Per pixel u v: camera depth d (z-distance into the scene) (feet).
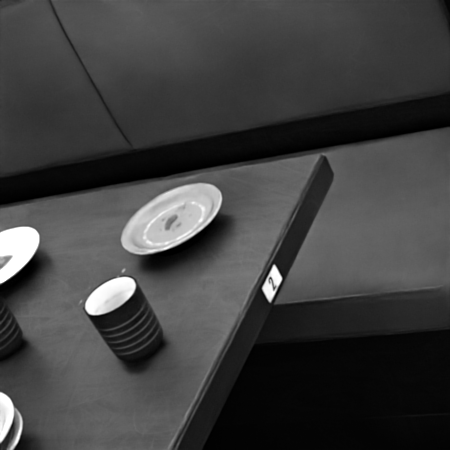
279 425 7.559
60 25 7.599
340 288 6.366
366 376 6.994
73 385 4.909
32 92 8.043
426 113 7.260
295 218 5.265
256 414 7.578
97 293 4.867
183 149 8.152
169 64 7.478
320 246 6.697
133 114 7.844
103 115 7.952
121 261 5.557
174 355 4.774
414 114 7.297
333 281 6.412
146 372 4.762
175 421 4.431
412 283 6.144
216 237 5.362
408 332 6.343
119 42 7.504
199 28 7.222
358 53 6.930
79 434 4.620
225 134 7.751
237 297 4.911
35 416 4.846
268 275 5.017
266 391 7.400
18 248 5.973
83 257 5.746
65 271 5.712
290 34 7.019
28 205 6.484
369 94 7.105
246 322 4.831
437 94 6.972
